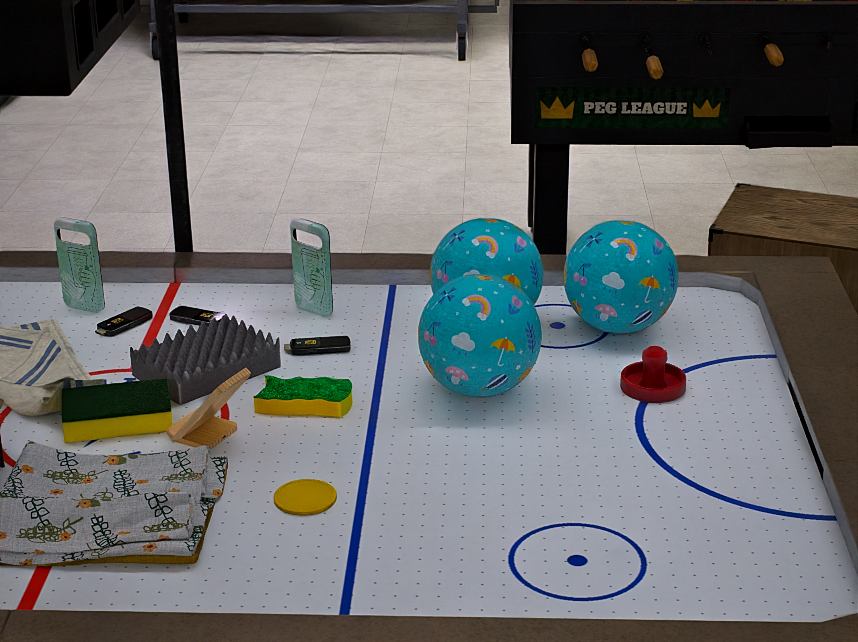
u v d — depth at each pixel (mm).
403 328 2482
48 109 6084
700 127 4011
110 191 5243
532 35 3925
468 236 2388
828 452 2057
